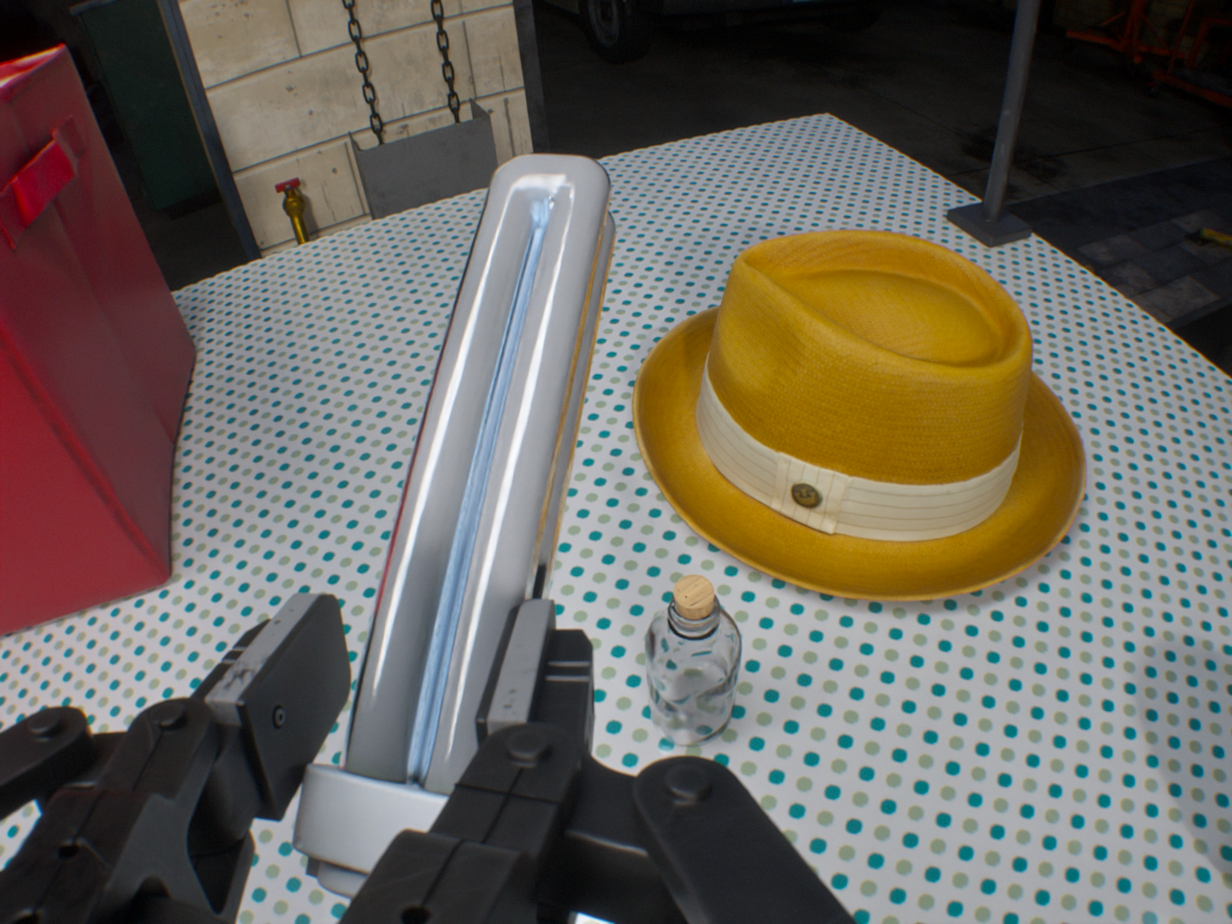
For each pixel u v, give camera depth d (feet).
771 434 1.317
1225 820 0.897
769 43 11.769
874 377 1.149
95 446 1.195
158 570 1.366
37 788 0.247
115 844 0.195
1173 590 1.193
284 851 1.023
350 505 1.515
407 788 0.354
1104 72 11.065
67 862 0.184
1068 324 1.760
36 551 1.210
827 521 1.343
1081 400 1.562
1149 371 1.616
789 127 2.712
